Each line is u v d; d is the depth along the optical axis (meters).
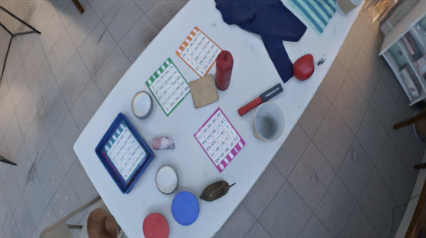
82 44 1.676
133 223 0.737
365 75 1.635
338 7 0.890
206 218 0.745
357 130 1.548
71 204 1.434
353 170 1.491
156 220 0.705
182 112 0.812
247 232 1.424
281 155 1.518
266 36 0.854
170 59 0.848
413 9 1.208
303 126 1.555
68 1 1.772
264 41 0.857
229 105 0.817
